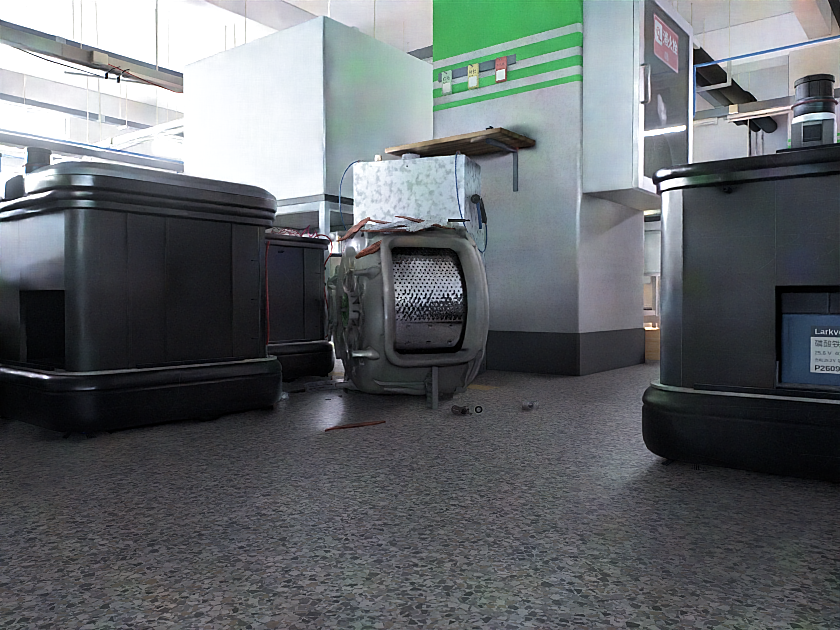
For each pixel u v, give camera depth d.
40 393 1.442
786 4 9.511
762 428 1.075
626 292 3.046
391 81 3.226
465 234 1.955
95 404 1.418
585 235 2.702
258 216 1.742
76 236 1.429
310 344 2.492
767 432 1.070
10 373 1.560
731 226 1.130
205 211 1.627
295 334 2.466
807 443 1.038
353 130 3.021
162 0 9.387
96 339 1.446
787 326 1.110
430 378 1.890
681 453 1.152
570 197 2.671
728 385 1.136
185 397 1.570
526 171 2.790
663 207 1.212
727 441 1.105
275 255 2.389
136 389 1.480
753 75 12.158
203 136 3.396
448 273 1.877
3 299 1.661
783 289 1.226
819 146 1.052
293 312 2.457
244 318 1.735
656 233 4.083
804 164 1.055
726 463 1.113
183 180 1.575
